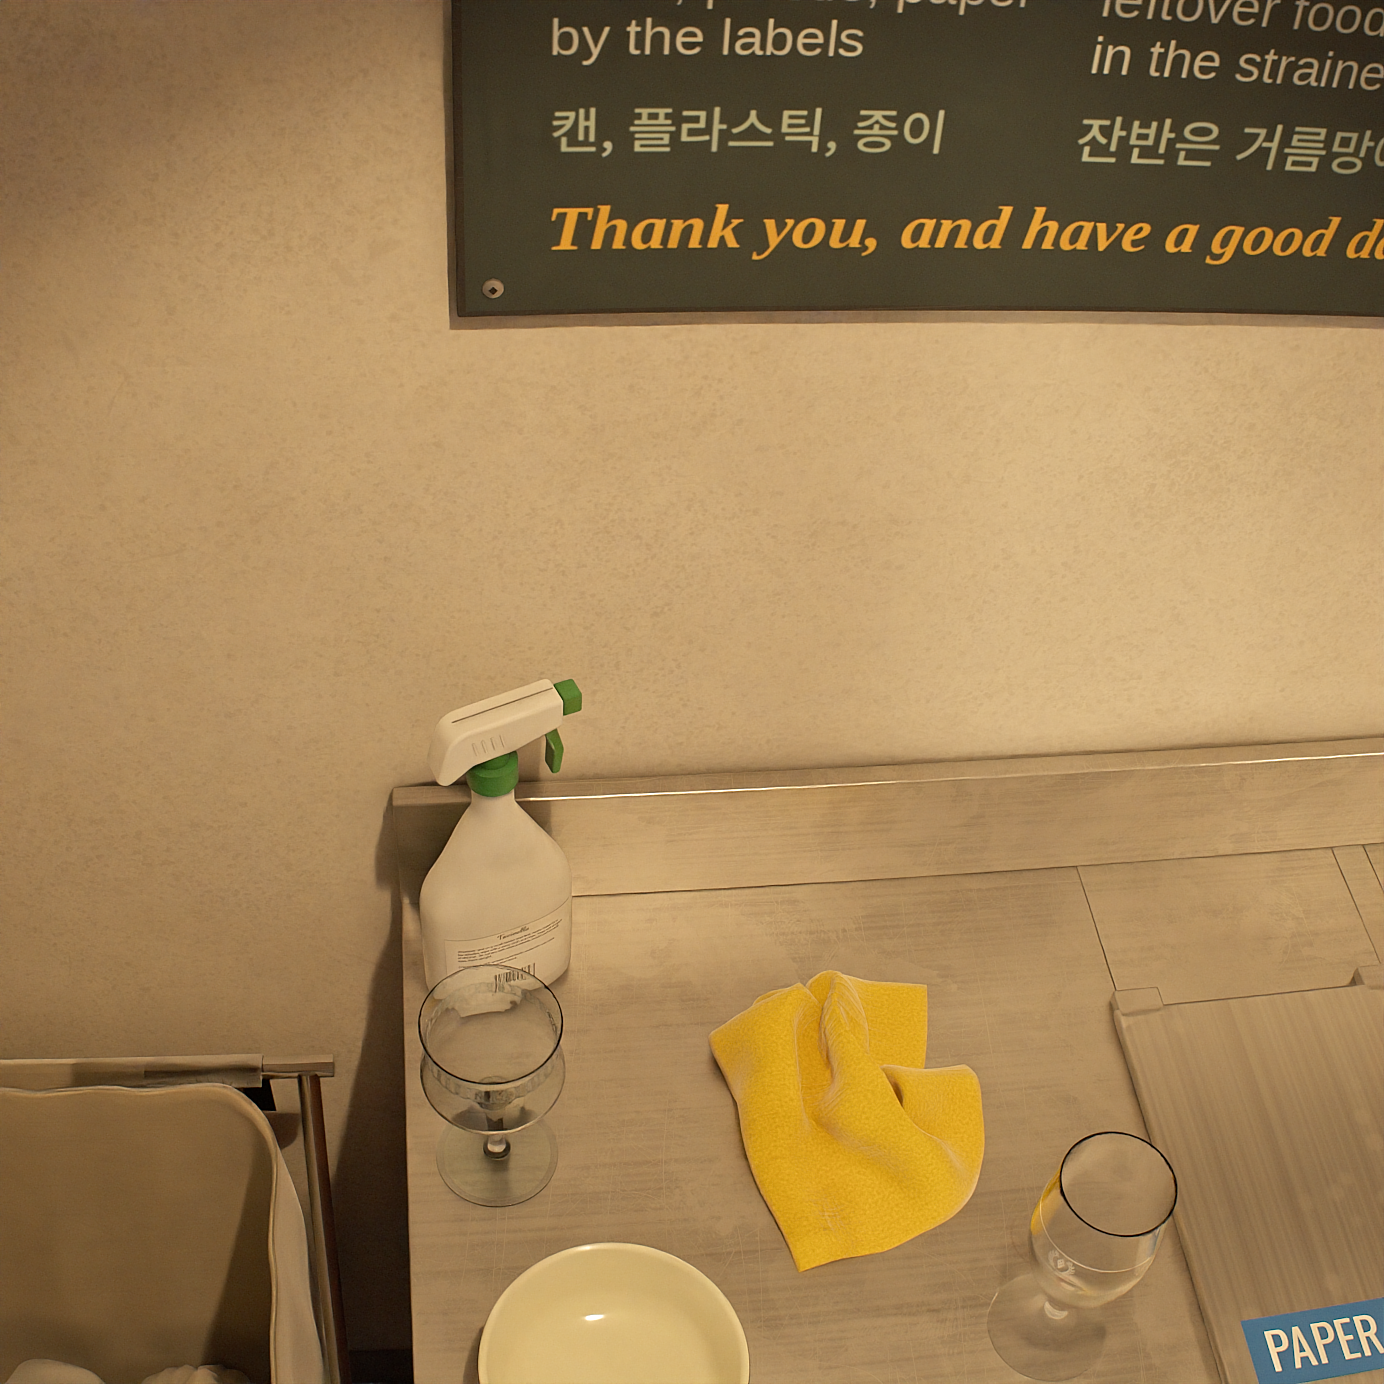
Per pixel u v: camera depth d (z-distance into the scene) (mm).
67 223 922
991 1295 1111
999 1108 1215
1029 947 1318
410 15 866
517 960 1223
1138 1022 1258
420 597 1138
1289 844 1392
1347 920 1349
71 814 1241
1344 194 981
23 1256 1476
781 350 1037
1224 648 1256
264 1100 1387
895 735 1279
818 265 982
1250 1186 1162
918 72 904
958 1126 1200
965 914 1337
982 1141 1193
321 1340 1506
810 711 1251
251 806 1255
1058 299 1014
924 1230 1142
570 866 1305
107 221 924
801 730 1264
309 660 1164
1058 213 974
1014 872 1369
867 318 1028
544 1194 1149
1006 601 1199
